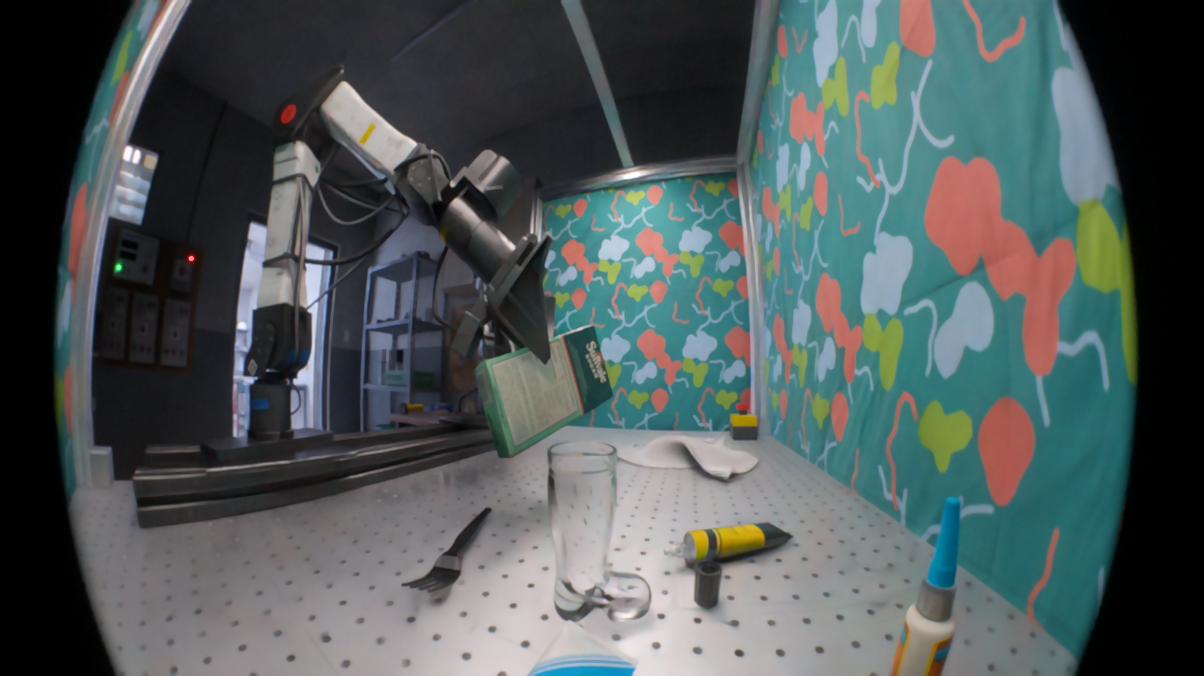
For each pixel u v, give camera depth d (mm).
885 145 204
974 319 117
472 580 195
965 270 123
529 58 1580
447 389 2202
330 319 2258
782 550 220
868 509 248
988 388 102
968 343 124
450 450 512
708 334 914
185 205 780
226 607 74
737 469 451
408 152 307
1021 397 70
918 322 189
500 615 163
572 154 2003
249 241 2747
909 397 204
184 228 804
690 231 950
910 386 203
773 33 431
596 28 1401
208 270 1054
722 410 886
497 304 309
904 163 180
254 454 206
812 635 123
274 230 247
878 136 212
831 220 361
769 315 762
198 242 941
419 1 1072
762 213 758
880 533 197
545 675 105
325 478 280
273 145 235
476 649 133
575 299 1073
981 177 90
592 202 1075
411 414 1716
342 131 283
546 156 2067
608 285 1035
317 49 1056
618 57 1593
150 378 590
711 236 926
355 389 2506
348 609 131
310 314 304
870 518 229
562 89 1843
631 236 1018
